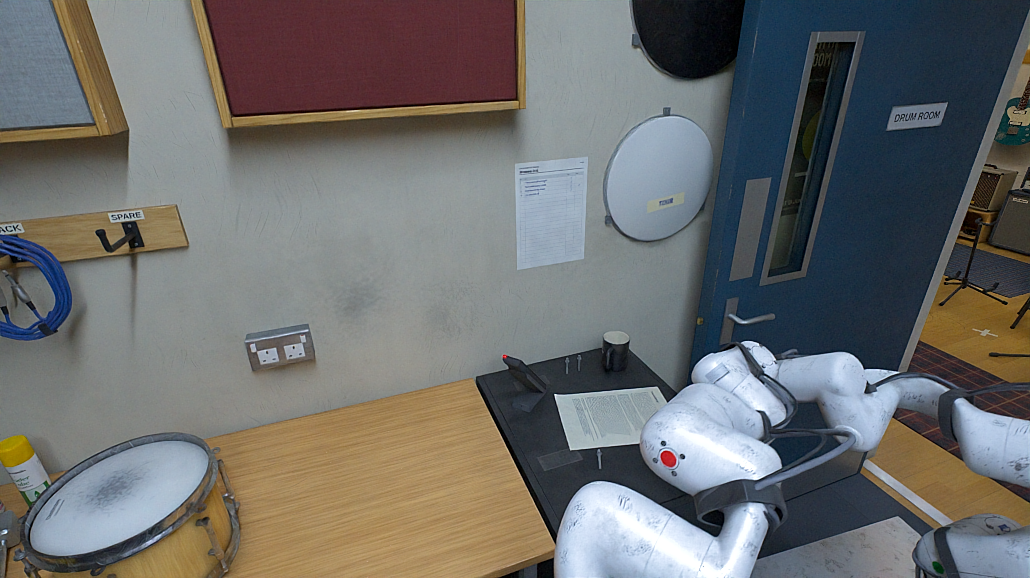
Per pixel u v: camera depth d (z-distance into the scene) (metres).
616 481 1.093
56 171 0.952
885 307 1.786
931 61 1.392
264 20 0.897
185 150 1.011
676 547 0.458
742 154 1.291
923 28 1.335
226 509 0.977
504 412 1.313
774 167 1.346
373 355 1.344
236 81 0.918
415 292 1.313
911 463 2.280
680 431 0.524
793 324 1.642
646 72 1.293
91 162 0.965
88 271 1.036
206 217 1.073
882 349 1.889
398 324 1.333
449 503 1.050
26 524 0.789
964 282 3.640
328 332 1.273
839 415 0.760
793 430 0.596
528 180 1.297
